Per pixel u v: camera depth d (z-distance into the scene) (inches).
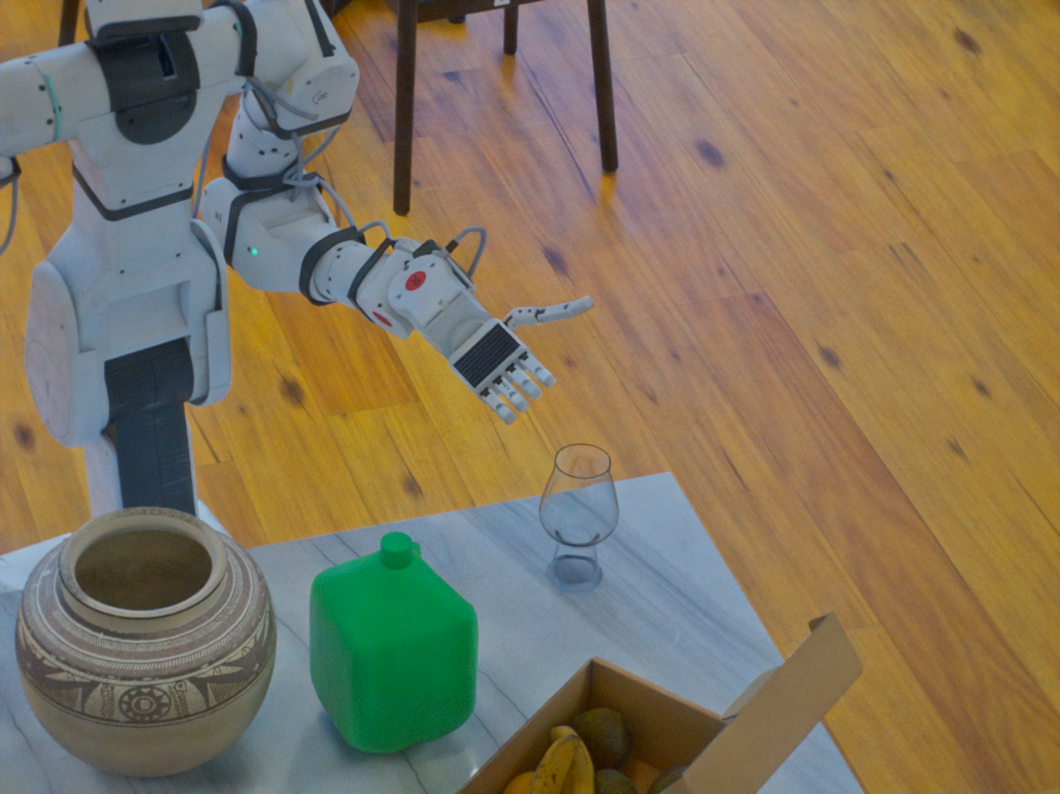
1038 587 193.73
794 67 244.69
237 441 202.23
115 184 137.13
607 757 127.42
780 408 207.81
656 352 212.43
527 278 219.04
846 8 252.81
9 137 132.36
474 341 136.17
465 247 221.89
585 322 214.96
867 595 192.36
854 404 208.55
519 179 229.55
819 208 228.15
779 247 223.69
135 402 146.32
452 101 238.18
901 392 209.91
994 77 244.80
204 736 124.46
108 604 132.06
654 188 229.37
